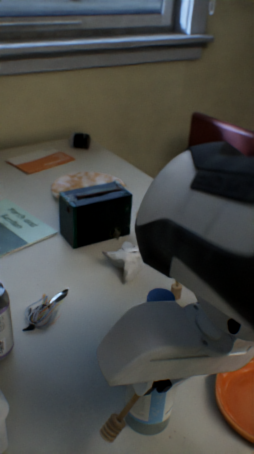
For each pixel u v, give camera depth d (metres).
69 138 1.546
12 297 0.830
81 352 0.724
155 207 0.284
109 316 0.799
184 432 0.611
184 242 0.209
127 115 1.681
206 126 1.556
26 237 0.995
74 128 1.583
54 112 1.513
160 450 0.588
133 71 1.609
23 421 0.614
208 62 1.778
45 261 0.931
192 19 1.625
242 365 0.528
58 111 1.519
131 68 1.599
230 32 1.771
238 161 0.212
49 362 0.704
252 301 0.136
